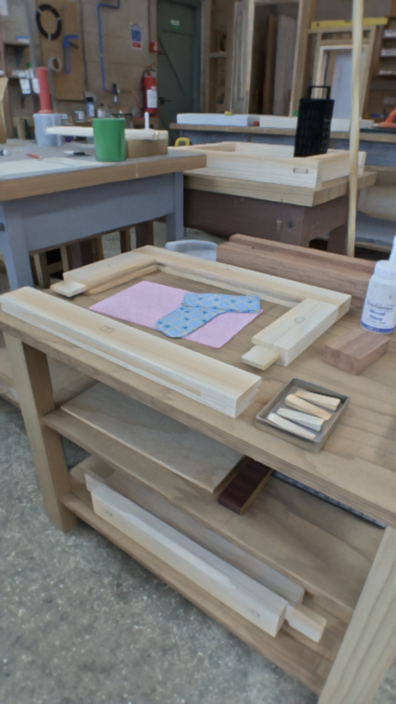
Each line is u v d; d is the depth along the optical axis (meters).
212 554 0.855
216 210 1.406
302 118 1.339
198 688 0.818
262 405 0.589
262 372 0.661
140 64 4.394
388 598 0.514
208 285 0.971
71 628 0.913
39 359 0.880
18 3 3.268
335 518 0.710
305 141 1.367
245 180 1.278
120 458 0.827
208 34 4.989
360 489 0.461
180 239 1.386
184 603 0.966
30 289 0.856
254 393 0.589
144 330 0.777
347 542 0.670
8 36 3.295
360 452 0.510
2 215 0.898
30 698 0.796
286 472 0.507
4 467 1.323
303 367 0.674
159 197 1.259
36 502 1.209
